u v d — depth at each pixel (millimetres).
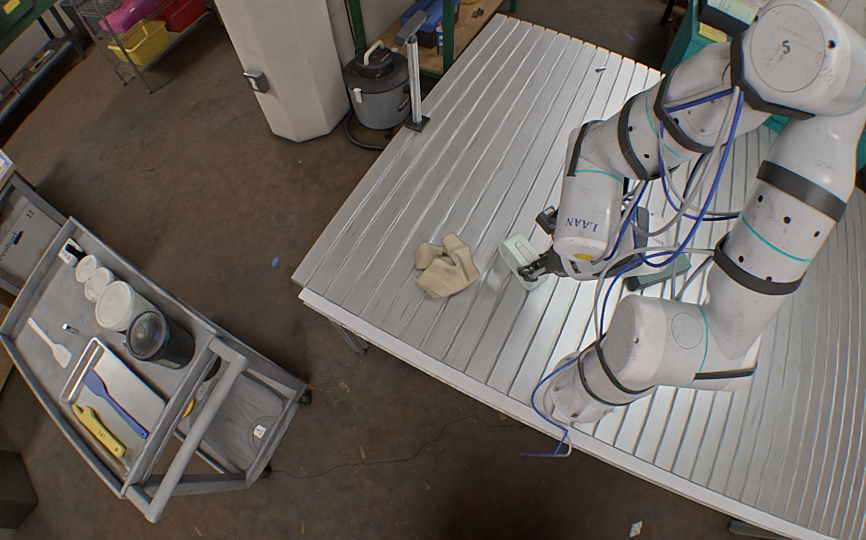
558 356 873
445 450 1483
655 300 492
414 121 1161
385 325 917
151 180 2122
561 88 1243
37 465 1397
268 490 1419
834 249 960
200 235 1935
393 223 1035
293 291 1786
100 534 1287
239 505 1389
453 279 935
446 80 1264
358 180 2038
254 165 2117
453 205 1064
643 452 770
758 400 793
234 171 2107
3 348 1499
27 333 885
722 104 330
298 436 1514
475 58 1315
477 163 1119
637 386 523
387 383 1603
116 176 2162
